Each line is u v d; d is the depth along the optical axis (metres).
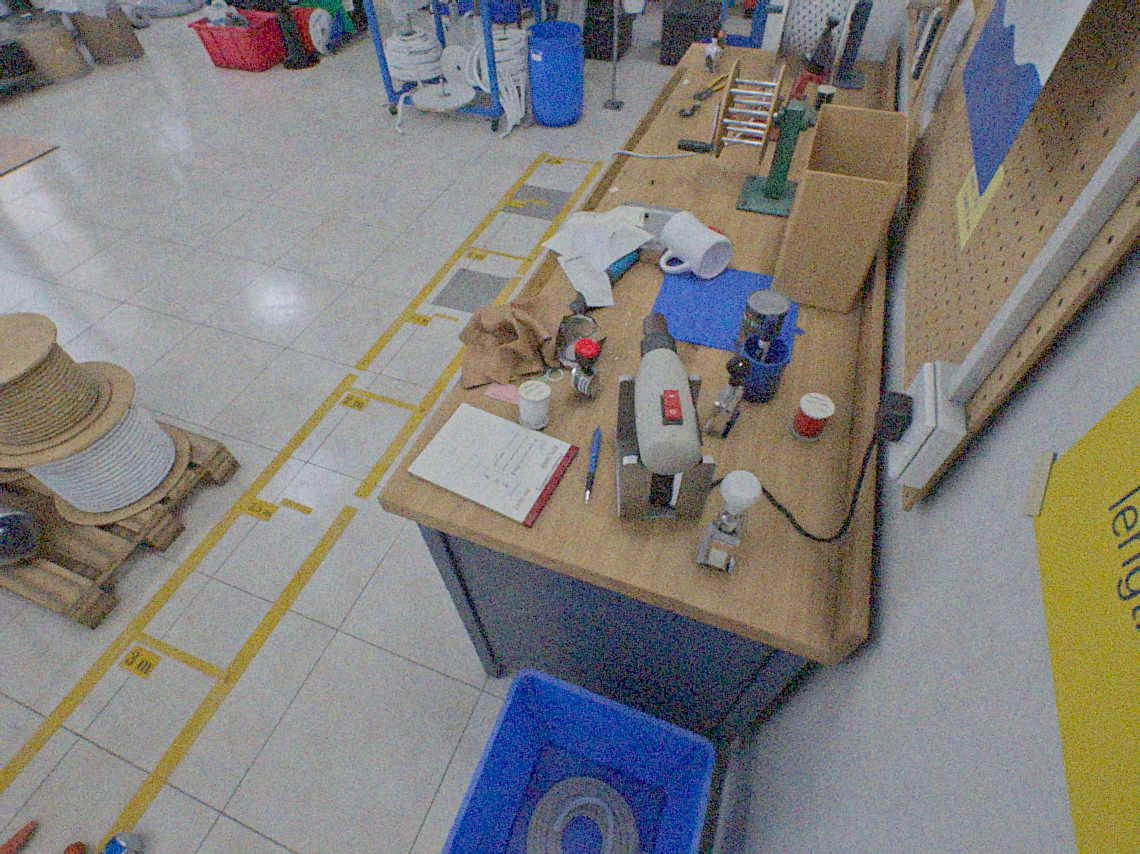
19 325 1.436
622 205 1.288
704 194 1.341
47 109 3.979
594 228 1.253
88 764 1.387
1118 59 0.412
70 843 1.287
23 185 3.278
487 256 2.720
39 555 1.754
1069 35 0.370
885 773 0.515
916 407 0.536
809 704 0.808
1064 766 0.307
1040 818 0.314
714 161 1.443
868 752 0.564
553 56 3.283
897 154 1.005
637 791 1.321
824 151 1.111
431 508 0.807
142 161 3.438
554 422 0.903
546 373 0.970
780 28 1.626
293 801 1.329
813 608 0.702
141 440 1.651
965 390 0.498
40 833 1.300
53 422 1.457
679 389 0.701
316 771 1.367
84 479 1.562
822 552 0.750
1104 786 0.273
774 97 1.110
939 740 0.439
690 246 1.086
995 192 0.580
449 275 2.630
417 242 2.811
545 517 0.793
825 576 0.728
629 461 0.689
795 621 0.692
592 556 0.754
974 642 0.428
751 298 0.929
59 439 1.468
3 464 1.431
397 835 1.283
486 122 3.680
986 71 0.528
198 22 4.265
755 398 0.912
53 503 1.743
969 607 0.449
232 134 3.651
